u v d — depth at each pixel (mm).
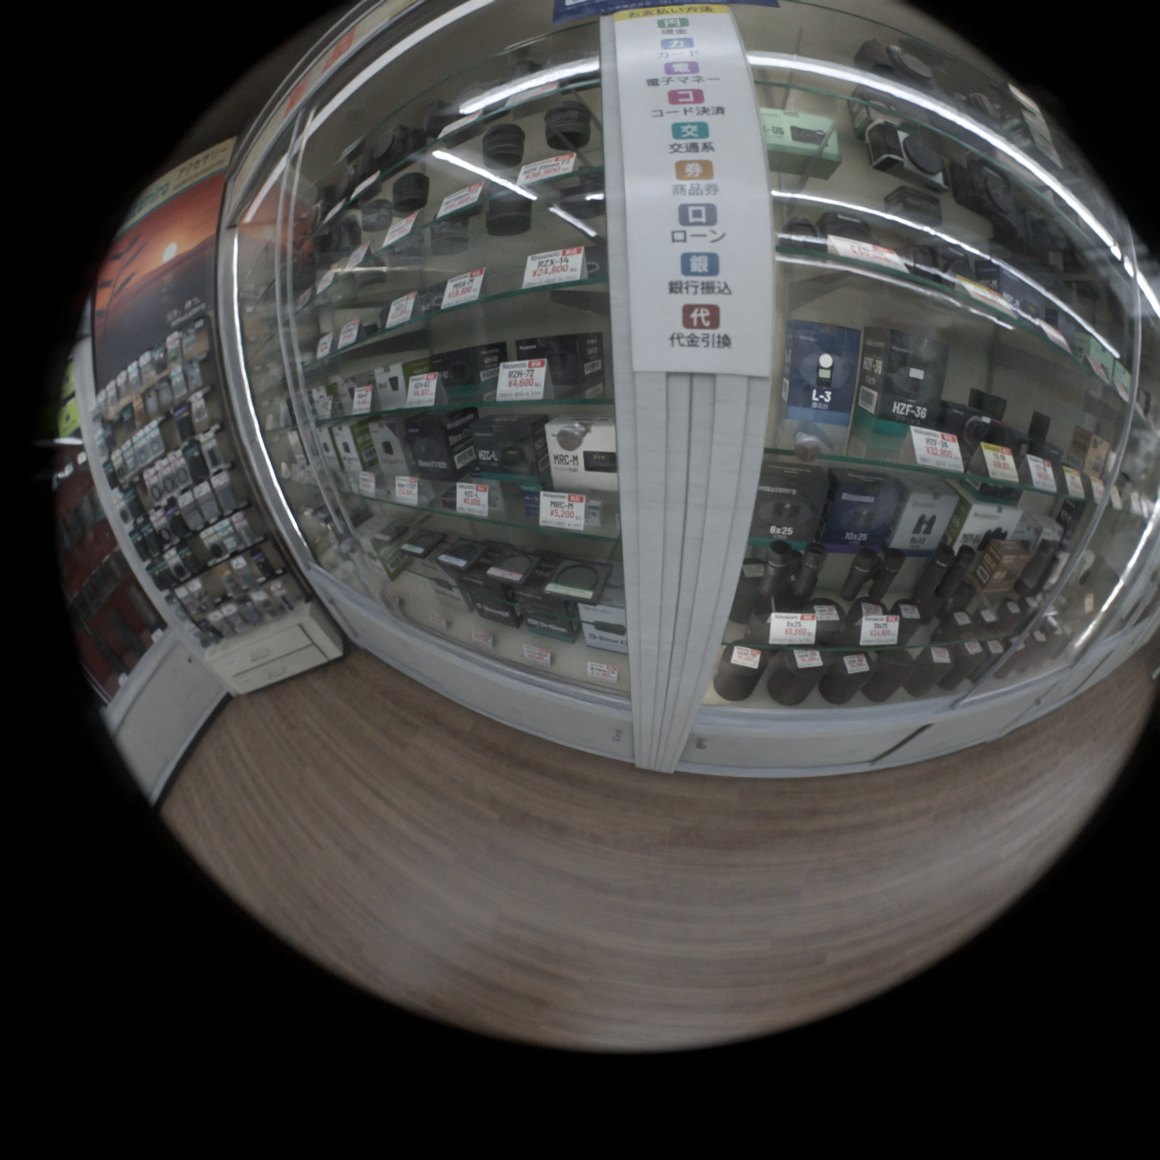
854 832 416
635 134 136
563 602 619
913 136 112
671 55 82
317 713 724
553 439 479
